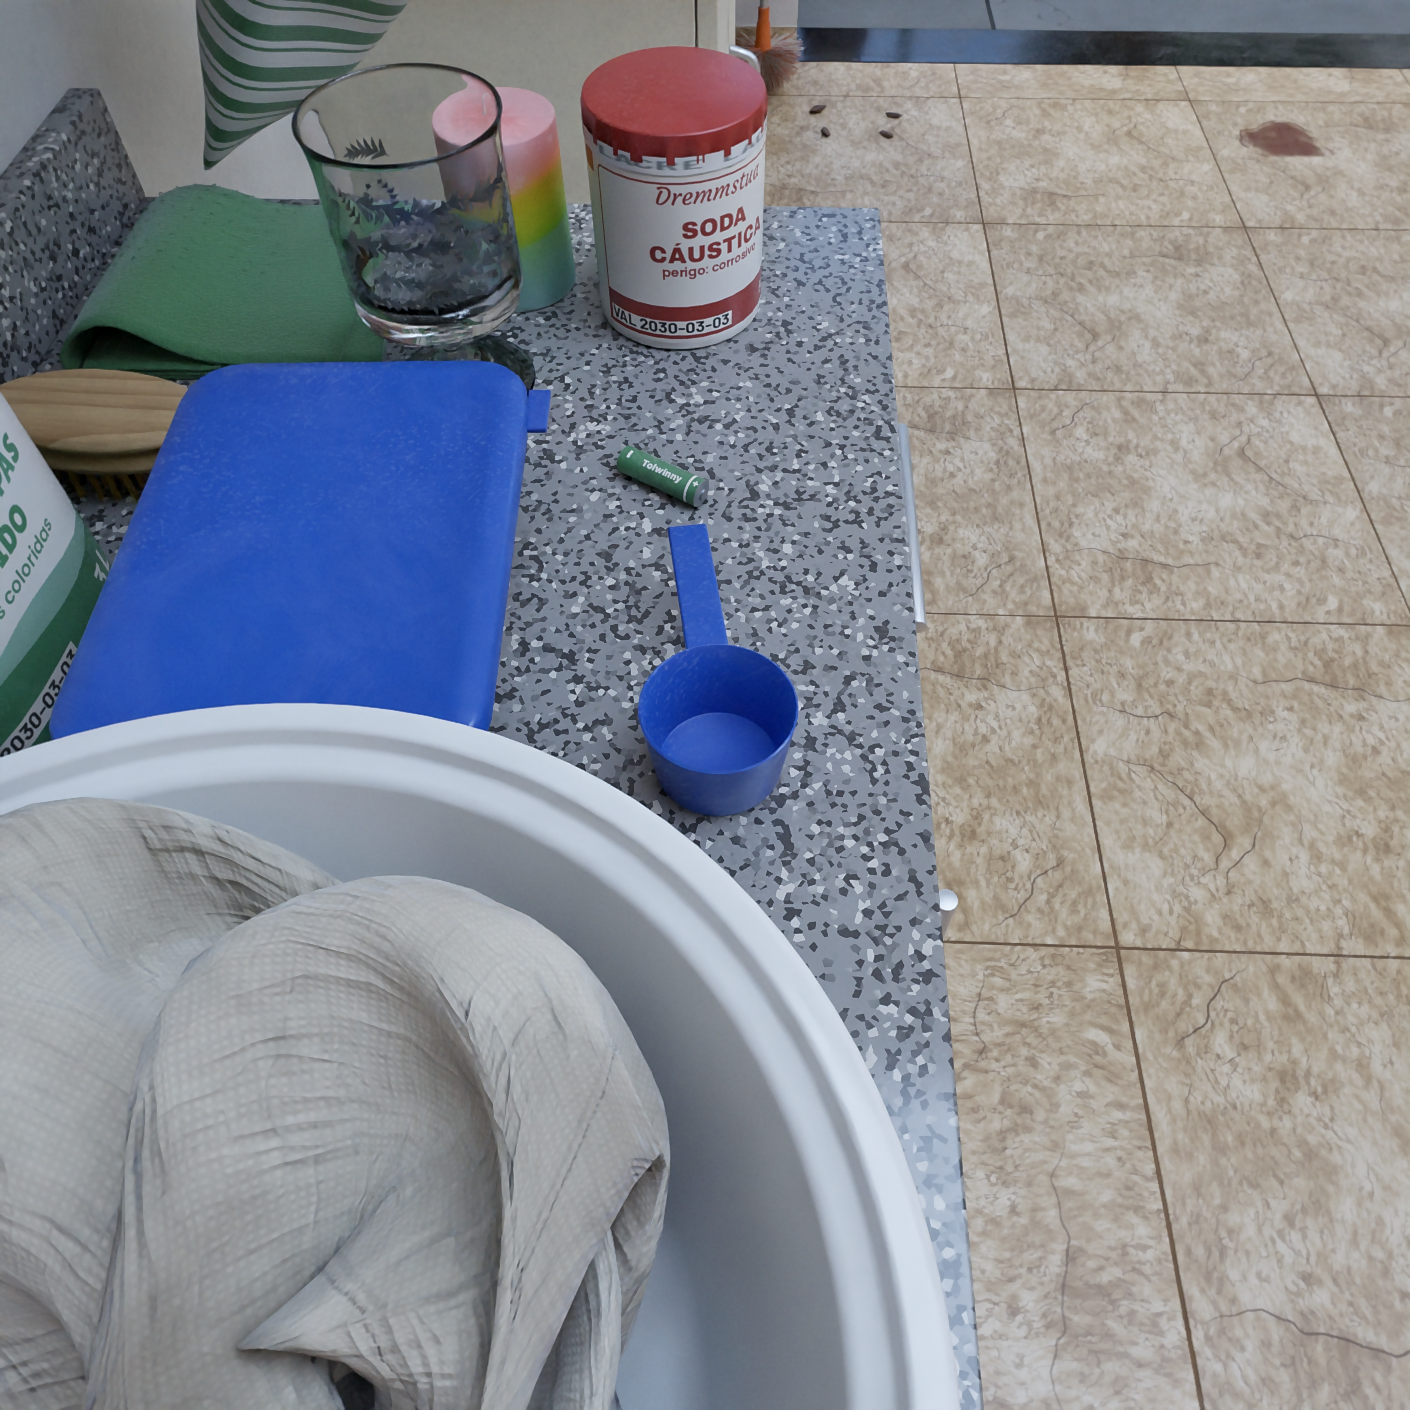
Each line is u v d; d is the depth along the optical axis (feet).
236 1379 0.692
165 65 2.639
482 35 3.211
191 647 1.331
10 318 2.008
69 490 1.897
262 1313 0.720
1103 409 6.358
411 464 1.518
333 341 2.078
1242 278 7.097
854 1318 0.804
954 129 8.222
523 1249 0.715
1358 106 8.383
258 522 1.454
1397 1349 3.614
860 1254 0.827
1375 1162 3.953
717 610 1.556
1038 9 9.385
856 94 8.543
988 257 7.261
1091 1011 4.284
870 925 1.417
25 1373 0.773
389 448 1.537
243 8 2.046
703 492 1.837
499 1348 0.697
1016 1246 3.801
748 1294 0.982
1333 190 7.698
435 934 0.789
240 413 1.583
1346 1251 3.785
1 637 1.401
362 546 1.428
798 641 1.691
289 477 1.504
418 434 1.554
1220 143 8.079
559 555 1.800
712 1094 1.006
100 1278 0.730
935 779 4.905
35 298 2.076
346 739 1.088
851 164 7.942
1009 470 6.065
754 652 1.502
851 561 1.788
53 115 2.191
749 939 0.950
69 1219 0.729
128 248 2.155
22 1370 0.772
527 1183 0.727
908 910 1.429
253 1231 0.728
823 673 1.655
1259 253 7.258
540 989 0.805
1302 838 4.720
